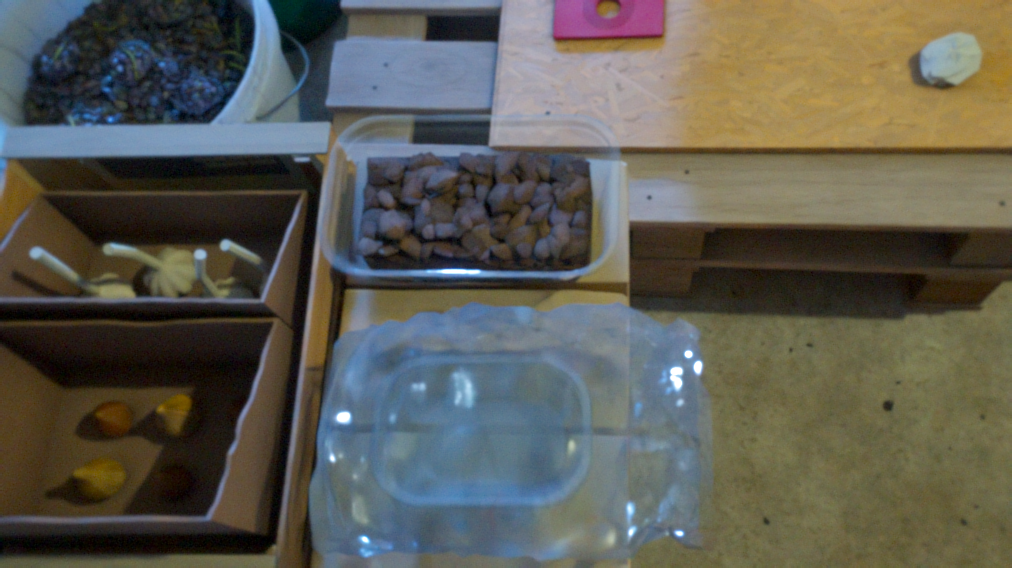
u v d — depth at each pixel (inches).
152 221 35.09
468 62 46.60
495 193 29.91
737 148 42.71
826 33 44.11
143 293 35.57
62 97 47.94
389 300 31.54
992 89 42.13
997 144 41.19
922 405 48.69
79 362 34.10
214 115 46.54
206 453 33.06
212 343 31.55
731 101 43.44
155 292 34.42
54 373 34.07
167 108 46.75
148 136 32.51
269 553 27.16
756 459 48.63
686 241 44.85
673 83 44.13
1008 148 41.22
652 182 43.14
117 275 35.96
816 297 51.32
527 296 31.01
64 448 33.73
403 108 46.21
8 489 31.65
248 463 26.87
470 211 30.18
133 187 36.58
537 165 30.49
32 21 48.75
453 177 30.19
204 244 36.02
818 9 44.61
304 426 29.19
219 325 29.67
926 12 43.87
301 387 29.00
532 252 29.78
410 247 30.12
